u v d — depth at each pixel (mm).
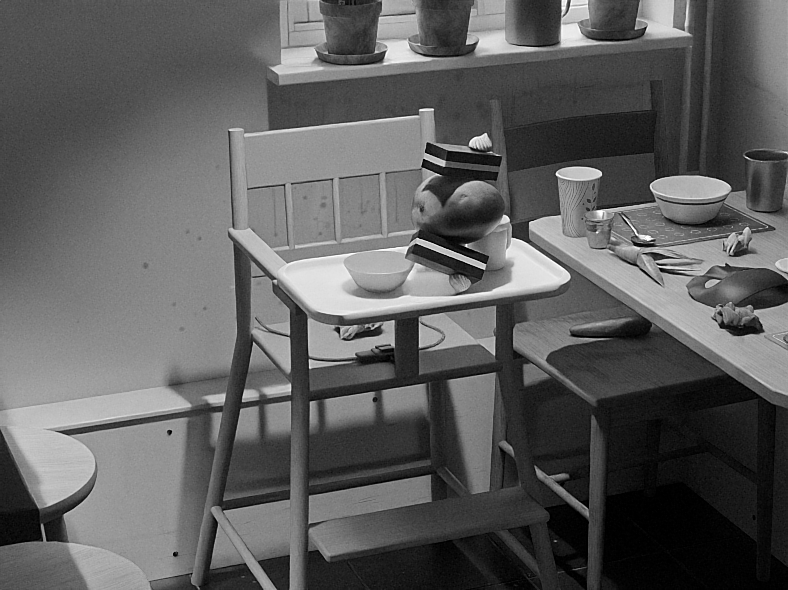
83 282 3571
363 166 3411
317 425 3728
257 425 3679
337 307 2943
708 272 3053
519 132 3652
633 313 3795
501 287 3025
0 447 2101
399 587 3673
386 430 3790
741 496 3873
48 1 3379
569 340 3657
